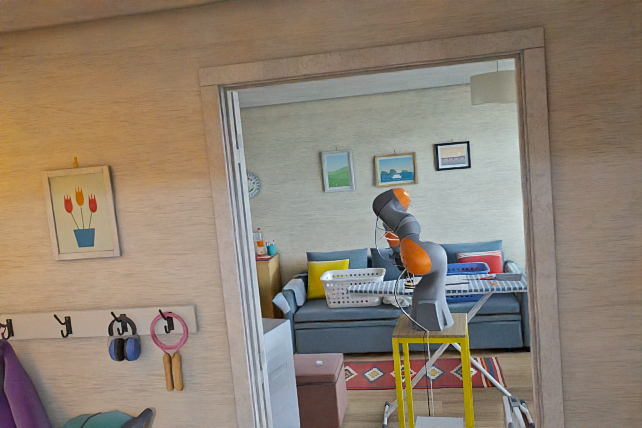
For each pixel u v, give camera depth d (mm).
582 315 1774
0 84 1998
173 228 1957
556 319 1774
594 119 1705
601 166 1716
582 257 1755
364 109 5664
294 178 5856
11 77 1988
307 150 5801
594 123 1706
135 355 1973
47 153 1999
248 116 5858
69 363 2080
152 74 1906
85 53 1935
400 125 5626
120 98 1934
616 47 1673
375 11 1769
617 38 1670
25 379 1997
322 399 3703
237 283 1927
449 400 4046
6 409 2015
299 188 5859
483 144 5522
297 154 5822
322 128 5752
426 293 3023
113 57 1921
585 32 1682
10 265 2073
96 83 1941
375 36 1778
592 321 1772
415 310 3064
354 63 1783
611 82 1686
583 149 1719
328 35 1800
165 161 1934
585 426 1812
